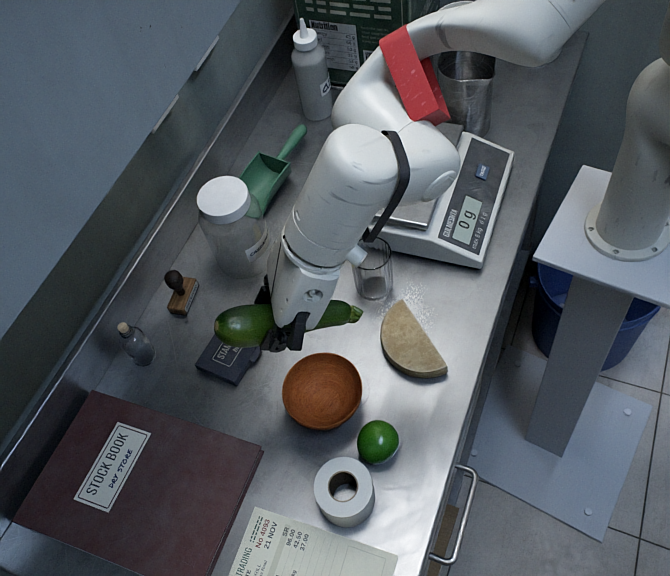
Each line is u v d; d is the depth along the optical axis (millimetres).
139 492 980
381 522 931
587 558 1682
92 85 522
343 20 1278
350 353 1078
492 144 1218
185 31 614
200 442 1008
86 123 525
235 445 998
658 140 906
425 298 1115
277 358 1092
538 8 591
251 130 1382
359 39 1300
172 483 980
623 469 1770
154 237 1154
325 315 856
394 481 959
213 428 1041
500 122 1305
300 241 669
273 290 761
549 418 1664
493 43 620
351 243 667
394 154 615
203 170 1247
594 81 1518
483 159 1198
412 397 1023
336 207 619
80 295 1063
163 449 1011
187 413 1061
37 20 461
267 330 808
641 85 881
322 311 737
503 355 1984
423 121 655
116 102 551
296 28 1461
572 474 1779
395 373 1048
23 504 997
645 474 1769
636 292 1049
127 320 1142
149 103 590
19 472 995
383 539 919
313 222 645
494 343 1802
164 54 594
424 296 1117
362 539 923
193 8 617
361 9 1245
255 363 1093
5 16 438
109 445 1027
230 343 799
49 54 477
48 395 1010
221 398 1067
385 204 636
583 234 1119
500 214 1187
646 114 881
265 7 1379
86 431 1045
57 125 499
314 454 996
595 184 1171
